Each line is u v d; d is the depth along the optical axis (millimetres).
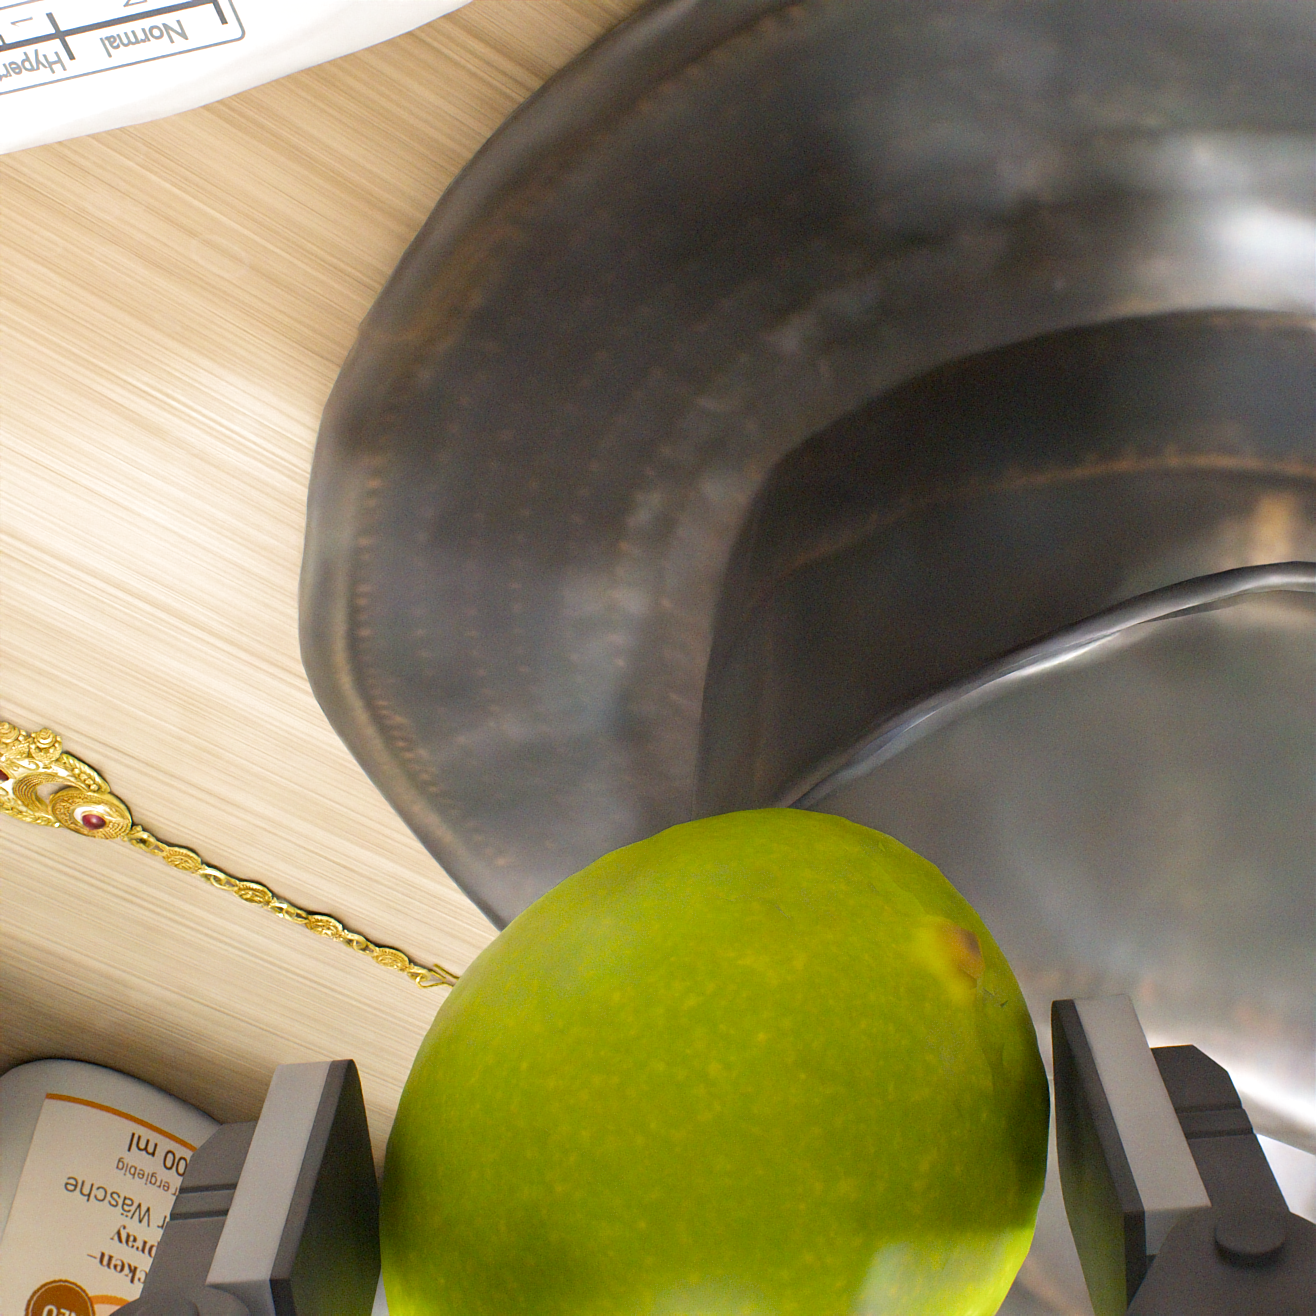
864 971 192
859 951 193
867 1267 186
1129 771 277
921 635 303
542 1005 196
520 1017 197
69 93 264
